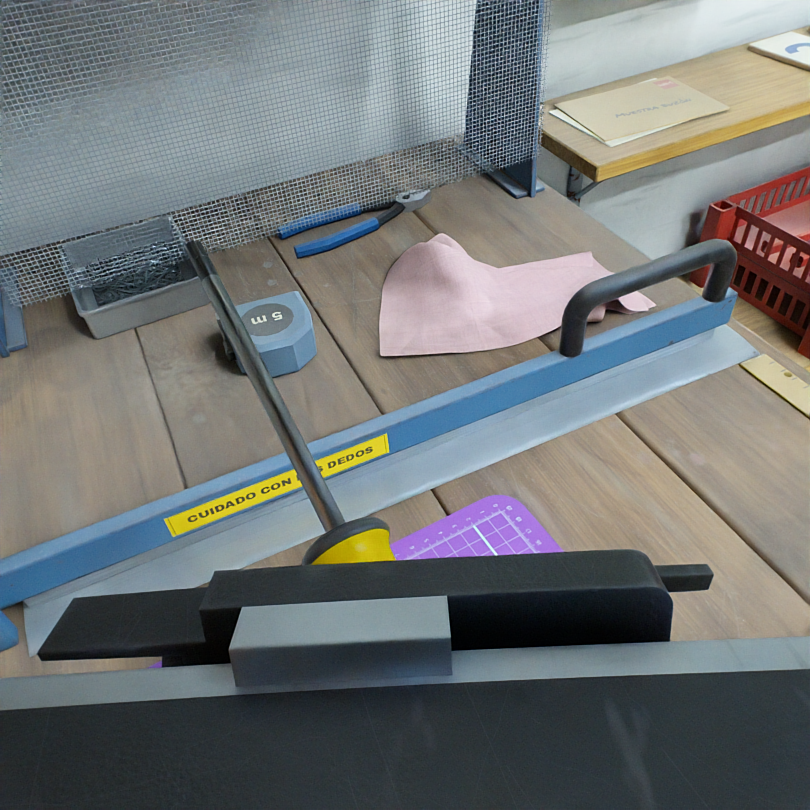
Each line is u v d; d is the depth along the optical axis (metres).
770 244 1.063
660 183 1.066
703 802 0.059
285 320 0.541
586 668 0.073
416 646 0.072
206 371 0.557
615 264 0.625
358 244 0.678
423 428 0.453
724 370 0.519
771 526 0.422
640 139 0.791
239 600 0.079
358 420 0.508
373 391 0.529
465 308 0.570
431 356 0.553
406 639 0.071
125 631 0.082
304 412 0.517
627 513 0.435
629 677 0.071
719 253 0.468
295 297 0.562
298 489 0.438
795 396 0.493
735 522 0.426
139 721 0.070
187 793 0.062
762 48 0.931
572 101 0.866
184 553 0.431
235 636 0.073
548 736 0.065
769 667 0.072
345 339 0.576
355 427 0.439
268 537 0.436
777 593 0.392
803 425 0.477
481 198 0.724
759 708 0.067
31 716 0.071
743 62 0.921
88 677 0.076
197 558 0.428
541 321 0.562
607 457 0.468
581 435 0.484
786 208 1.199
